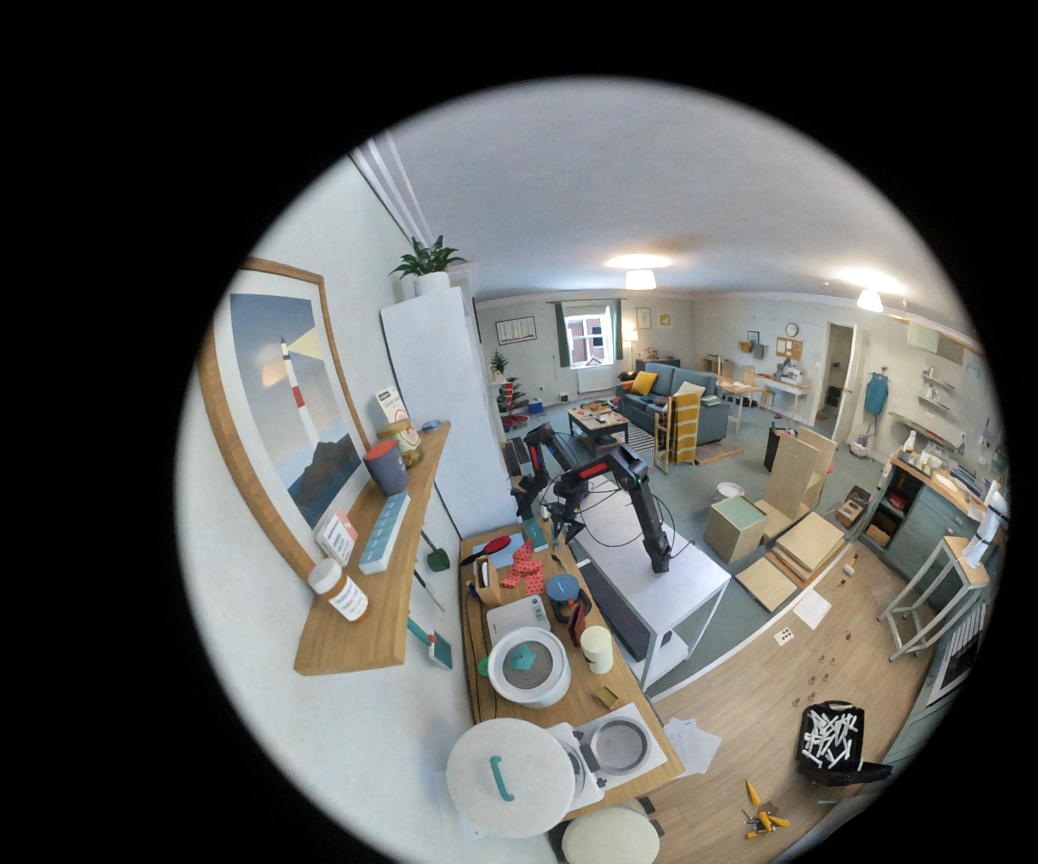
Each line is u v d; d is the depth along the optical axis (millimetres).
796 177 409
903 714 487
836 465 2796
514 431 4576
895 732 435
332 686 184
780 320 3708
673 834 507
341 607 185
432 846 107
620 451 754
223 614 69
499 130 317
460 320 704
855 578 1430
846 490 2331
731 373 5328
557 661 555
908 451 1235
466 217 967
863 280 1318
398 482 414
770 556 1799
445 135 255
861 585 1363
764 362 4487
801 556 1604
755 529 1689
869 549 1593
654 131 373
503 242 1532
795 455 1736
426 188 547
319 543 241
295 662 142
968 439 1123
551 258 2220
